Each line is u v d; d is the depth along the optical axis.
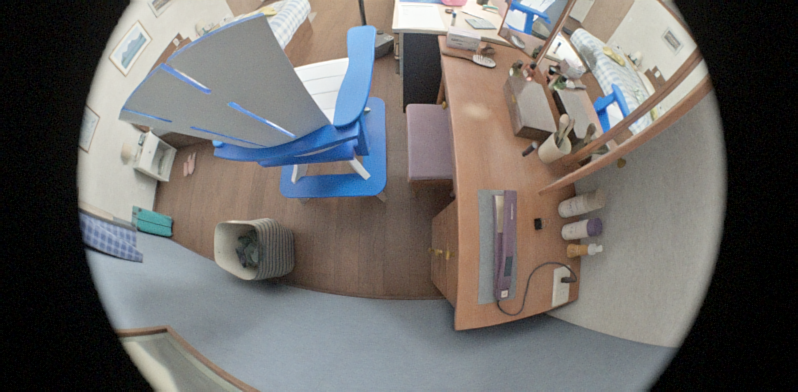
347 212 1.236
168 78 0.092
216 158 1.363
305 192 1.007
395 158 1.342
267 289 0.844
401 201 1.257
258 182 1.293
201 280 0.579
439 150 0.876
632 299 0.195
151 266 0.355
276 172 1.316
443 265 0.728
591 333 0.277
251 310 0.521
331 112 0.747
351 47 0.573
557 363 0.230
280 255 0.971
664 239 0.147
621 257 0.282
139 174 0.907
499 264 0.438
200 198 1.245
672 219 0.131
